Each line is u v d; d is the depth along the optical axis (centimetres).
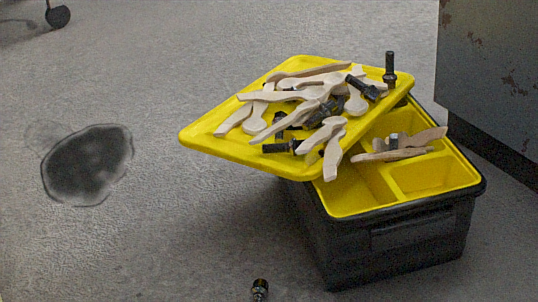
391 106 92.1
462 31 98.4
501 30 90.8
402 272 85.7
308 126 86.7
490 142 103.1
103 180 110.4
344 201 85.9
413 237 77.6
